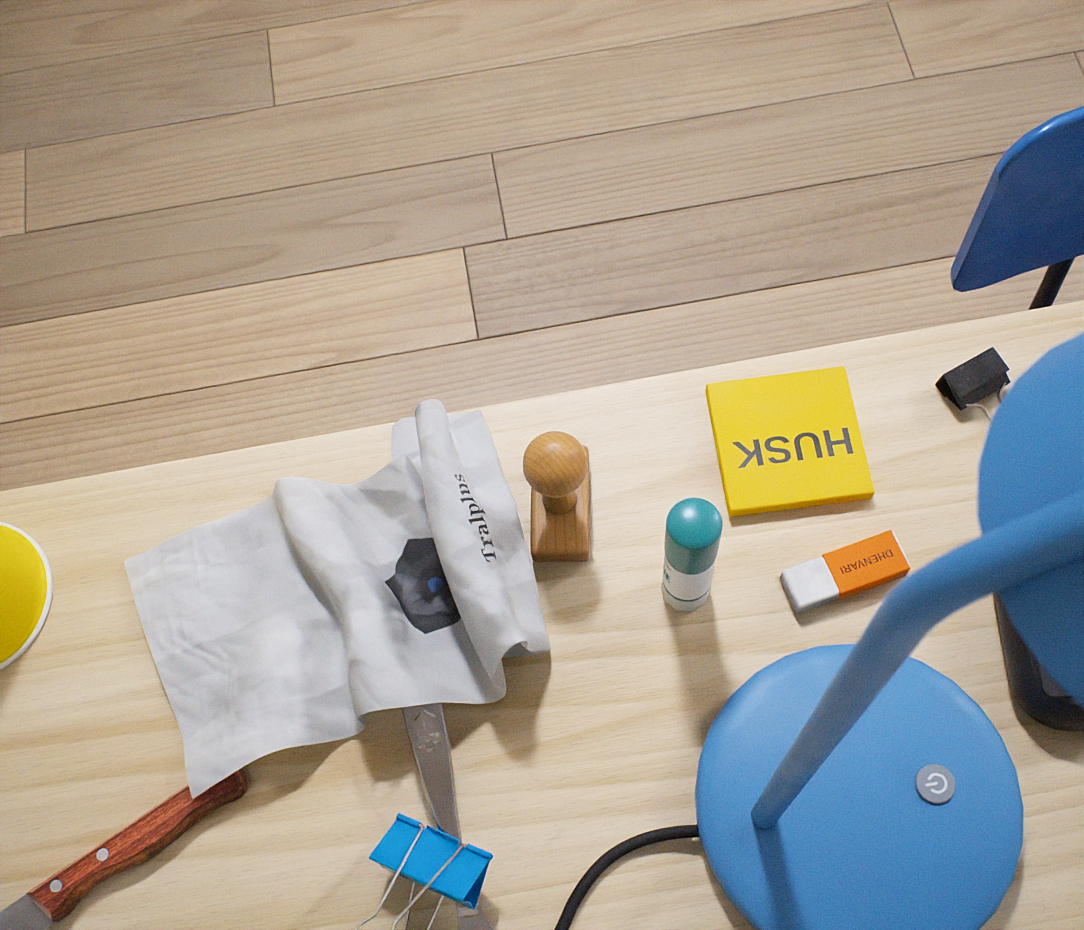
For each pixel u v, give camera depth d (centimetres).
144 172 167.9
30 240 164.5
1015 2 171.7
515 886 58.5
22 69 176.2
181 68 174.7
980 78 166.9
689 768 60.3
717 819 57.3
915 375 67.9
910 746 58.1
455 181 164.7
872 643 28.9
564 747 61.0
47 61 176.5
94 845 60.3
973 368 66.2
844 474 64.9
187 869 59.6
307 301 158.5
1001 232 77.3
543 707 61.8
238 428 151.9
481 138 167.2
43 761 62.0
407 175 165.5
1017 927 56.7
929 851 56.2
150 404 153.8
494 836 59.5
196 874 59.5
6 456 152.0
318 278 159.8
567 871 58.7
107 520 67.0
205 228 163.8
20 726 62.8
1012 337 68.5
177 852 59.9
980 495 26.1
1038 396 26.1
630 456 66.9
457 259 159.9
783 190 161.6
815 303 154.6
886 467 65.9
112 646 64.2
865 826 56.8
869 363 68.4
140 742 62.1
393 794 60.5
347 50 174.4
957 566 25.0
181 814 59.4
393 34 175.1
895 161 162.4
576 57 171.9
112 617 64.8
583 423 67.8
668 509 65.6
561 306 156.3
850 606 63.0
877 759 57.9
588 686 62.1
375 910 54.6
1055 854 57.9
